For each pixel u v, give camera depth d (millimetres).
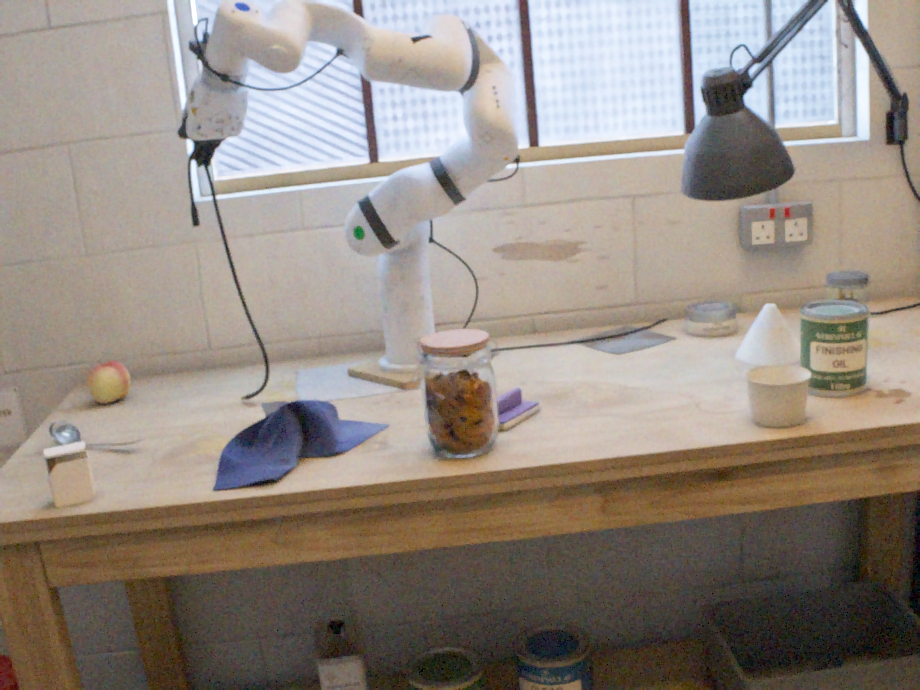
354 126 2201
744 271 2243
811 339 1675
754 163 1600
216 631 2433
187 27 2092
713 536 2430
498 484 1533
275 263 2182
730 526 2425
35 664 1613
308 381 2049
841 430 1538
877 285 2268
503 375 1968
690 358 1961
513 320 2248
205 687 2477
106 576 1575
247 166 2213
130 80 2052
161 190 2122
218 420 1872
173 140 2093
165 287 2184
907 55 2117
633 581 2454
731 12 2168
